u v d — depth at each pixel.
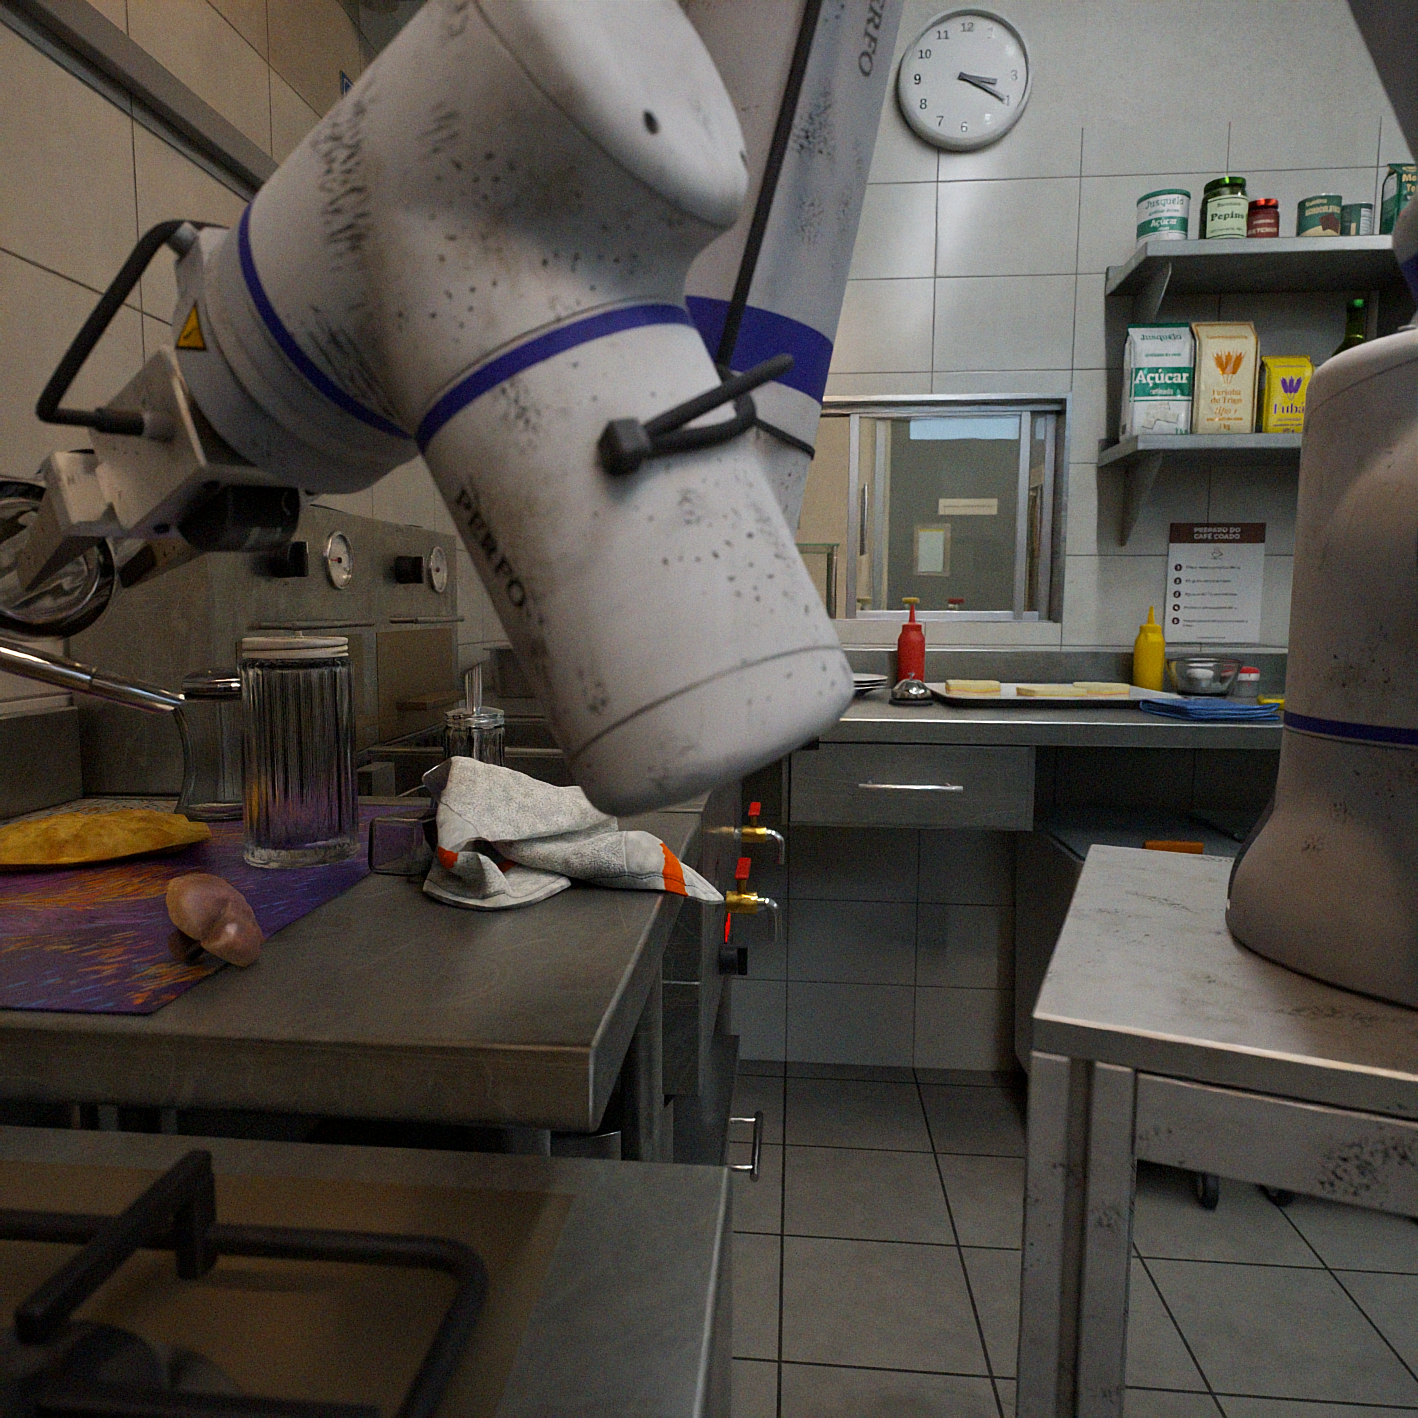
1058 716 1.759
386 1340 0.320
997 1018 2.393
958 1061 2.412
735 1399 1.411
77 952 0.552
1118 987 0.448
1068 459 2.240
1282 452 2.009
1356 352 0.455
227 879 0.698
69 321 0.996
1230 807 2.293
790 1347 1.510
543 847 0.702
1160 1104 0.403
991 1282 1.657
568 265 0.293
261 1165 0.420
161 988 0.501
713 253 0.423
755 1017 2.448
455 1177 0.412
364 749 1.330
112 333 1.058
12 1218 0.357
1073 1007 0.426
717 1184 0.408
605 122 0.266
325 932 0.592
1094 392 2.230
